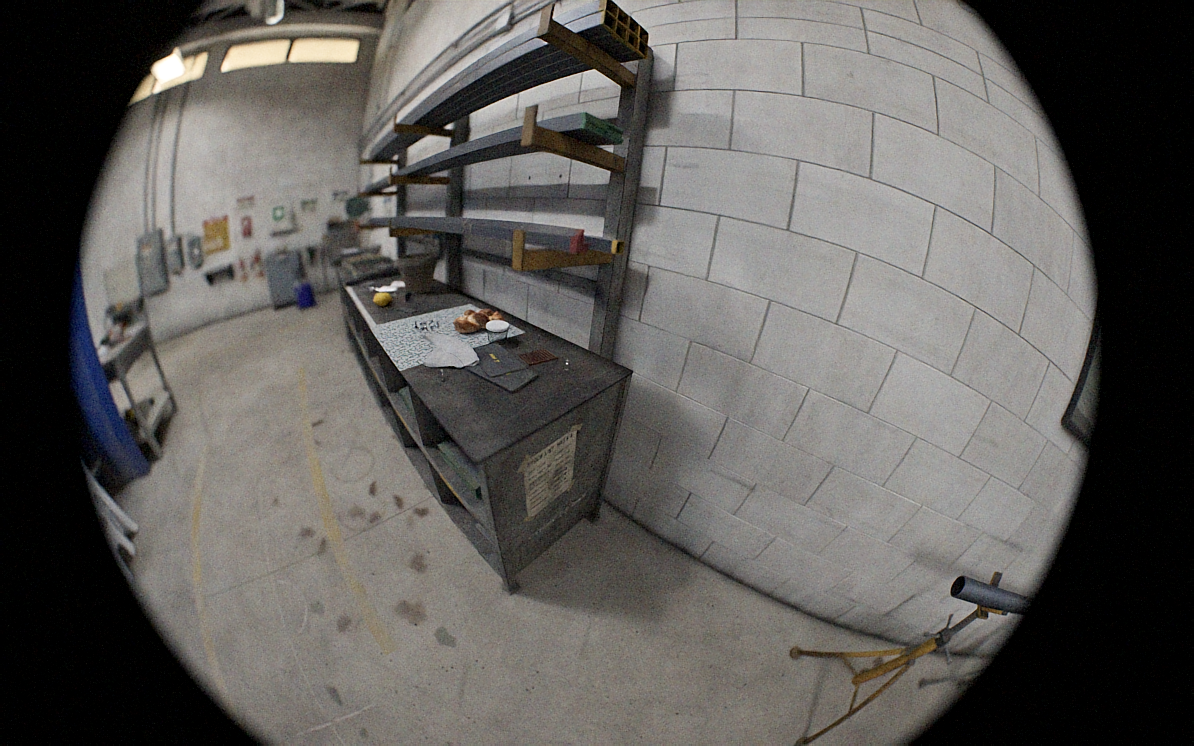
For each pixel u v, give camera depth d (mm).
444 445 954
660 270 930
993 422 272
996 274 236
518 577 1004
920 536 439
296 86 2027
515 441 627
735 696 492
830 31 313
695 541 1110
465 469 875
